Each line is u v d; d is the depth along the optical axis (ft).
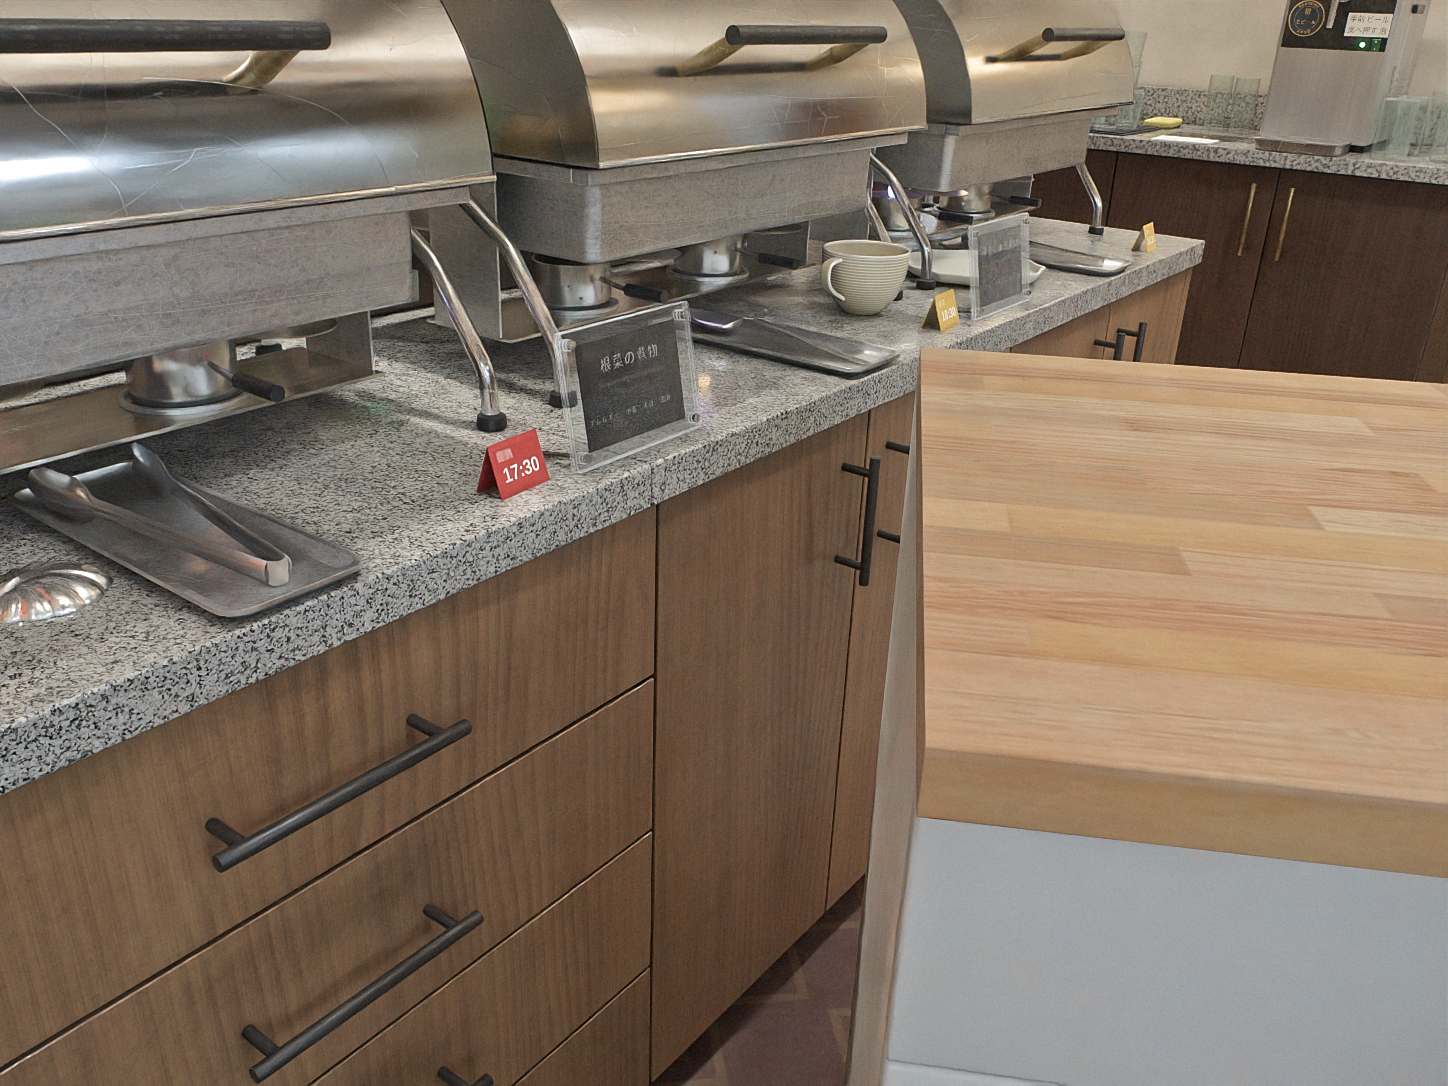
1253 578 2.181
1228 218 10.443
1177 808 1.640
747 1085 4.851
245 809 2.583
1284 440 2.898
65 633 2.373
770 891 4.782
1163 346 6.976
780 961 5.482
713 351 4.418
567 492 3.130
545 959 3.650
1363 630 2.010
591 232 3.768
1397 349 9.973
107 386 3.798
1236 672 1.866
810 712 4.626
